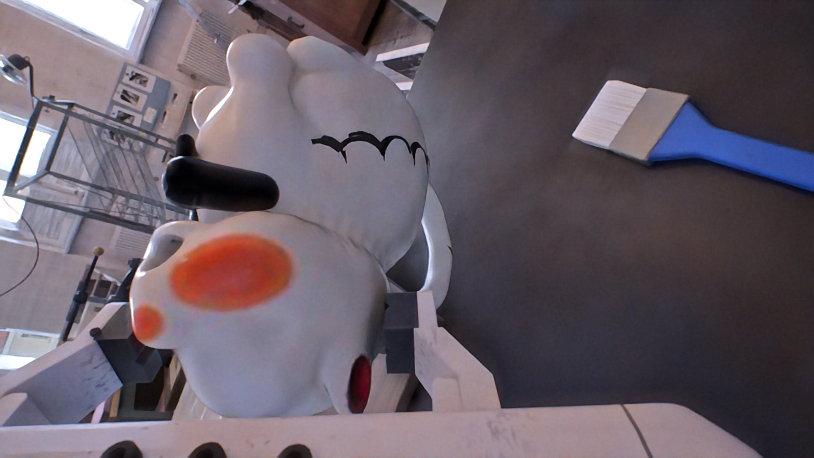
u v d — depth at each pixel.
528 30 0.401
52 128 4.307
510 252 0.335
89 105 4.408
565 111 0.334
